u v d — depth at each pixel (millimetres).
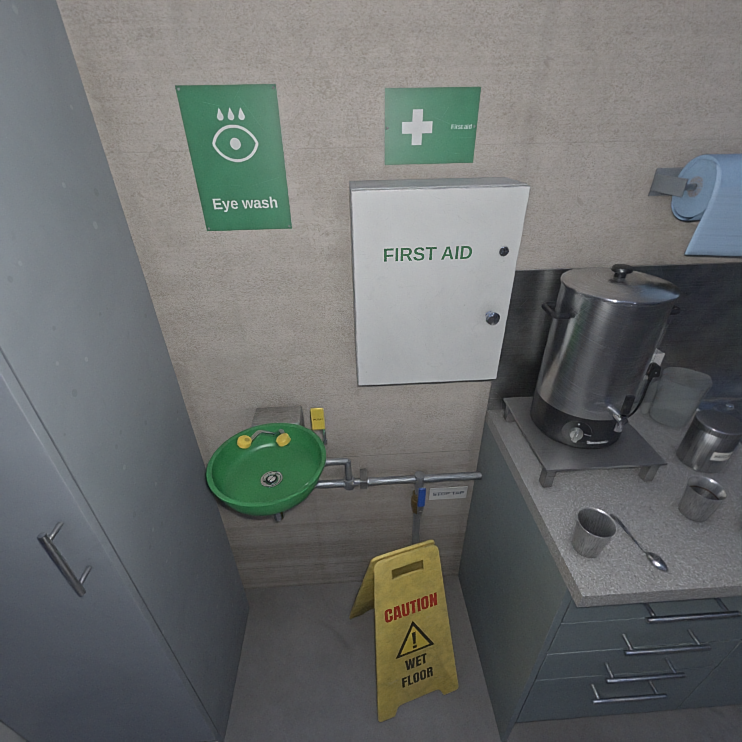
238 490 1037
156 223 937
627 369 889
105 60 777
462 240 848
